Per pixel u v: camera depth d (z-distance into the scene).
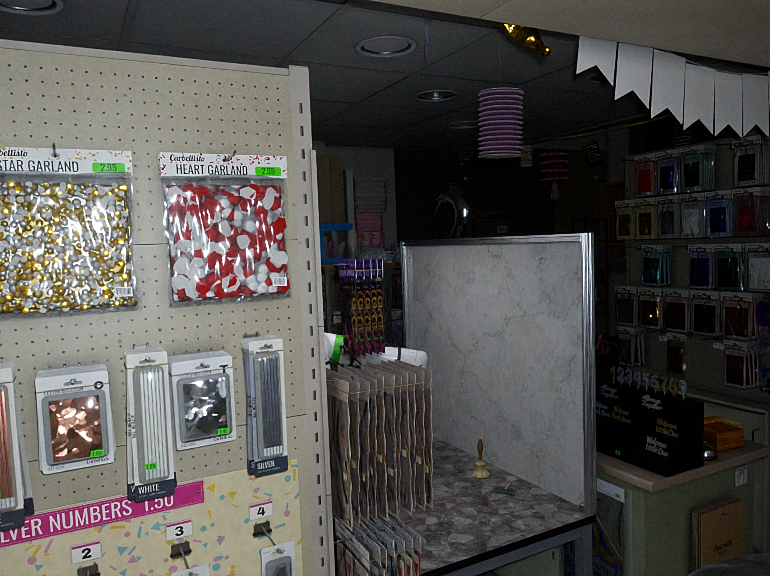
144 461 1.141
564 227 5.285
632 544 2.209
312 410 1.406
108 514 1.212
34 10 1.857
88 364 1.185
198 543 1.300
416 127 3.977
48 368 1.153
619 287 3.769
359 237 4.235
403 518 2.300
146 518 1.248
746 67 2.811
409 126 3.959
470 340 2.900
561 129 4.266
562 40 2.318
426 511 2.352
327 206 4.128
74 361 1.173
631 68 1.429
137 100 1.202
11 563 1.141
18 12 1.850
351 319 1.455
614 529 2.304
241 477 1.336
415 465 1.476
